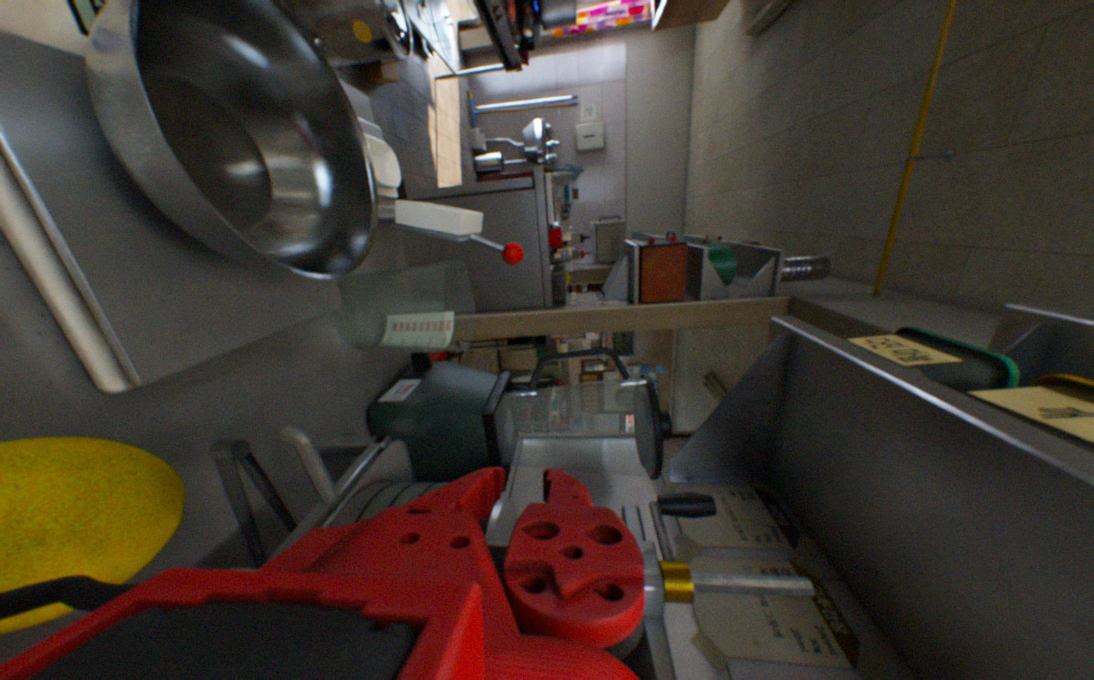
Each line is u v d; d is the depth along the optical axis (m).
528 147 3.824
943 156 1.194
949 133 1.191
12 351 0.165
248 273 0.255
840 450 0.380
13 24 0.159
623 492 0.536
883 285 1.477
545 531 0.057
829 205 1.766
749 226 2.585
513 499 0.543
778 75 2.141
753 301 1.500
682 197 4.023
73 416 0.183
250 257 0.201
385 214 0.419
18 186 0.158
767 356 0.468
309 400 0.342
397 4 1.556
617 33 3.548
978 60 1.097
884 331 1.035
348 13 1.398
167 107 0.207
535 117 3.893
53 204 0.161
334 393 0.377
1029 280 0.999
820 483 0.416
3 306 0.163
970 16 1.113
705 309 1.535
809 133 1.889
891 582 0.324
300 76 0.253
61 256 0.165
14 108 0.151
